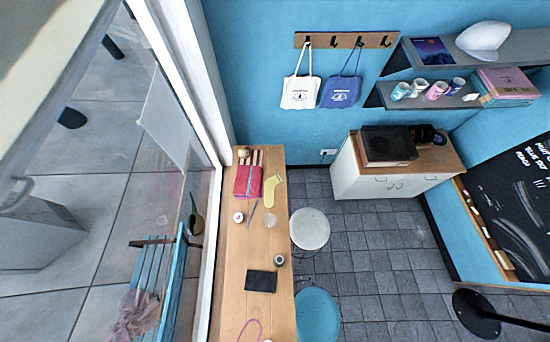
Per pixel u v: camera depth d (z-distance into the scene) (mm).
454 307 2032
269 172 1589
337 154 2351
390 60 1336
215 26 1114
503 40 1097
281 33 1161
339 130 1988
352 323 1941
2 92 329
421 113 1824
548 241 1464
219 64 1311
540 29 1245
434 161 1846
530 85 1351
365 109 1743
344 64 1353
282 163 1629
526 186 1548
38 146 359
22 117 349
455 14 1141
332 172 2550
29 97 359
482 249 1854
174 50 969
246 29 1134
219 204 1806
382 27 1164
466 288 2111
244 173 1551
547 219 1461
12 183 327
